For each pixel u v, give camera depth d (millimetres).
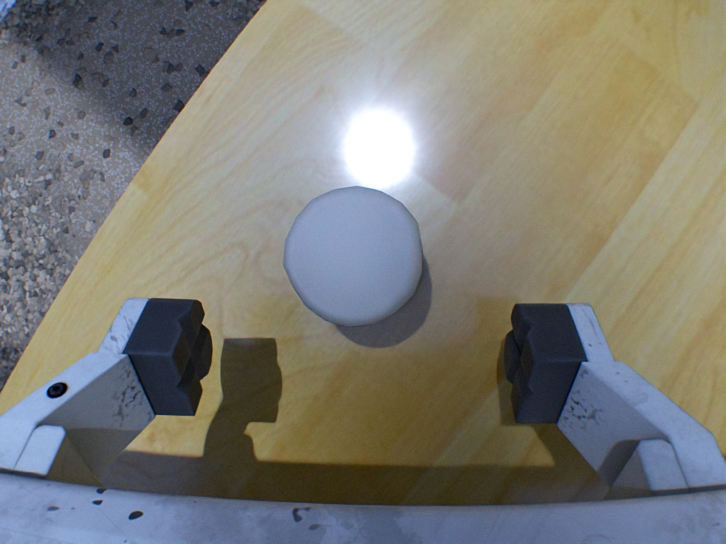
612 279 131
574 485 132
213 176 145
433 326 137
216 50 1065
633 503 57
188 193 146
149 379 93
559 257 133
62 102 1111
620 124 131
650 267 130
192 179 145
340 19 141
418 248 109
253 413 143
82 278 150
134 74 1089
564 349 88
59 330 151
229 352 144
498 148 135
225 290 144
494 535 54
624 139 131
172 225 146
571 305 96
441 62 137
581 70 133
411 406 138
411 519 57
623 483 73
